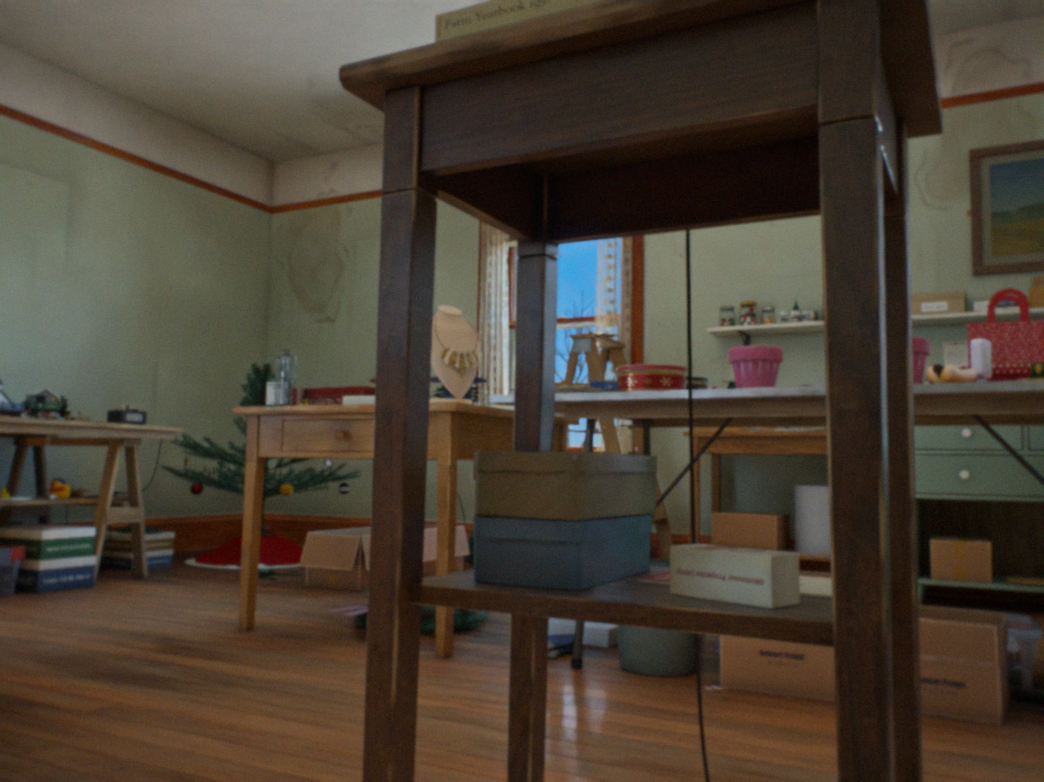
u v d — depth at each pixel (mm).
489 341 5144
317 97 5001
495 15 829
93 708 1917
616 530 920
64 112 4709
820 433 3802
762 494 4365
